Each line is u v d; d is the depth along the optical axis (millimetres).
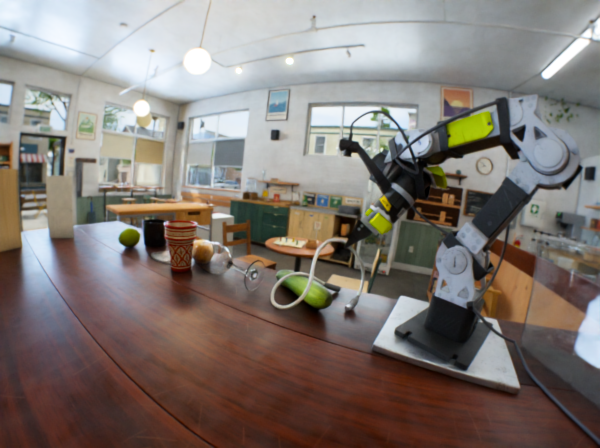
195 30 2698
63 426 125
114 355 234
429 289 2985
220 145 5790
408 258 4099
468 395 214
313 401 222
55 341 219
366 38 2687
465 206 3546
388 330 352
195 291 453
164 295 413
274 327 365
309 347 321
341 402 221
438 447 154
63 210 622
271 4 2188
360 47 2909
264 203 4700
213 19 2470
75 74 3462
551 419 149
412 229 4018
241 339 323
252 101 5153
